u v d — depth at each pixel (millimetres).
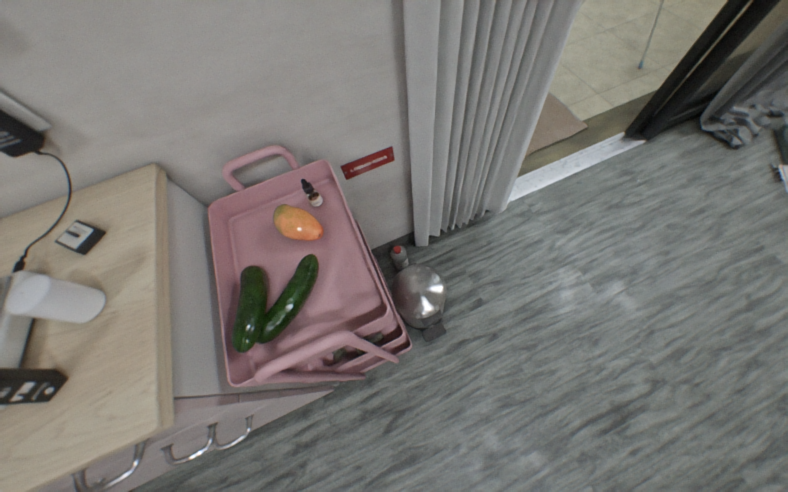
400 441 1020
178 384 416
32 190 516
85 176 534
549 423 1005
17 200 519
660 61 1798
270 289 617
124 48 414
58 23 370
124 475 420
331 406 1090
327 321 575
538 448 976
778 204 1298
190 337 475
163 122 513
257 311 517
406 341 1102
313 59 531
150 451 551
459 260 1312
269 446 1049
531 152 1547
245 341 484
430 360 1132
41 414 367
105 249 476
